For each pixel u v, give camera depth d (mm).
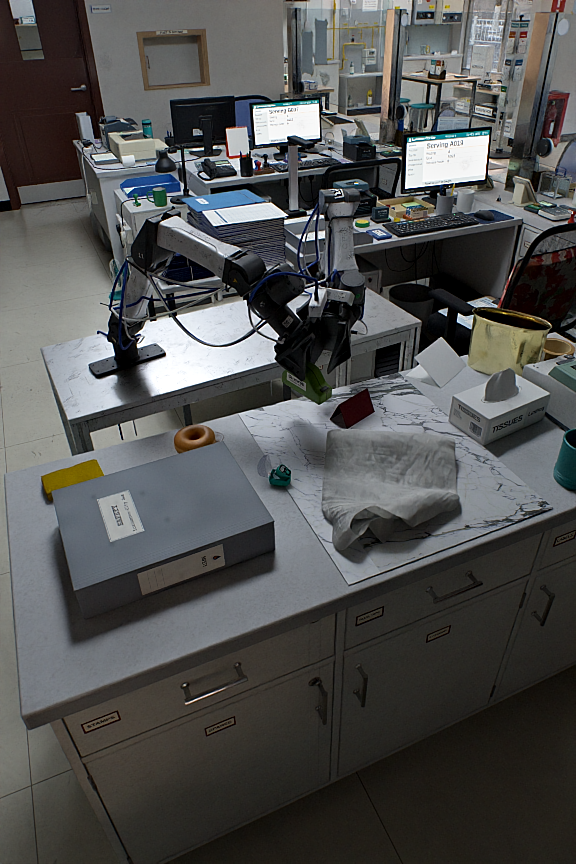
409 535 1129
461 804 1513
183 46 5884
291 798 1439
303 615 1002
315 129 4049
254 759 1258
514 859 1413
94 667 922
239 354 1649
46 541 1139
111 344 1712
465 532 1132
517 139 3069
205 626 979
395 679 1320
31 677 910
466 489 1229
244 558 1084
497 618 1362
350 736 1385
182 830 1302
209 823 1335
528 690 1758
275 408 1483
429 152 2948
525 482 1247
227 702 1098
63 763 1615
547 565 1321
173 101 3940
